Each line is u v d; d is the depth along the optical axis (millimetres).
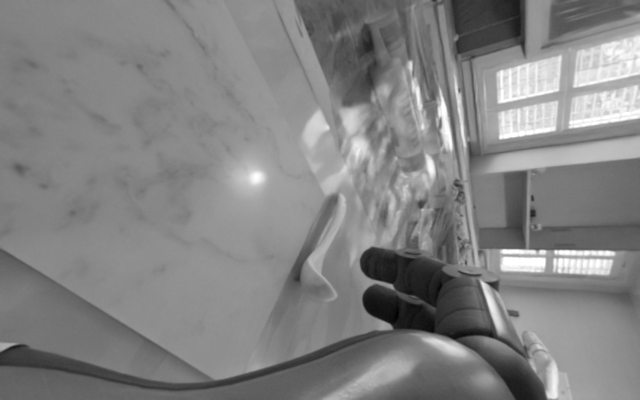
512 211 3175
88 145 121
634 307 3323
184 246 155
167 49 154
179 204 154
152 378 137
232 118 191
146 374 135
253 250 199
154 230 142
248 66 208
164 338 142
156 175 144
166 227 147
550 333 3459
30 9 108
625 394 2852
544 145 2564
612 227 2897
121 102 133
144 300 135
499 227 3389
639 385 2859
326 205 295
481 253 3029
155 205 143
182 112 159
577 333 3356
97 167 123
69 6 118
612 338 3200
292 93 256
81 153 118
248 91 206
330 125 315
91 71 123
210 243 169
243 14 209
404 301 121
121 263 128
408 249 124
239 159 194
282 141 236
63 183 113
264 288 206
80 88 120
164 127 150
